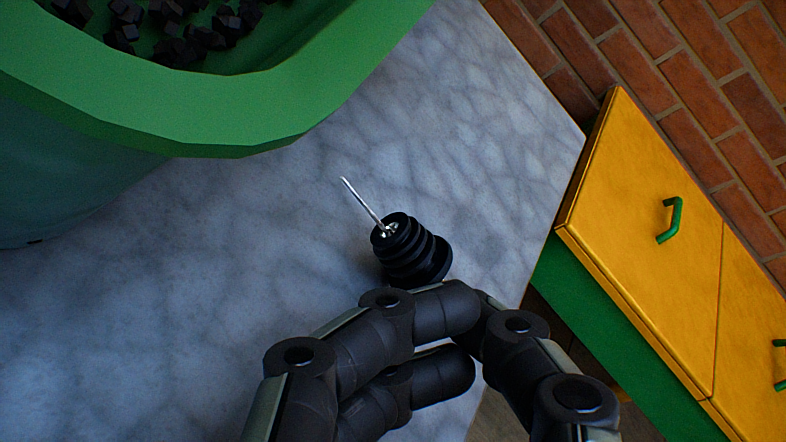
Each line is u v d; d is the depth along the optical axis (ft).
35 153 0.349
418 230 0.774
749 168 4.807
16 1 0.252
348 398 0.586
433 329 0.602
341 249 0.807
